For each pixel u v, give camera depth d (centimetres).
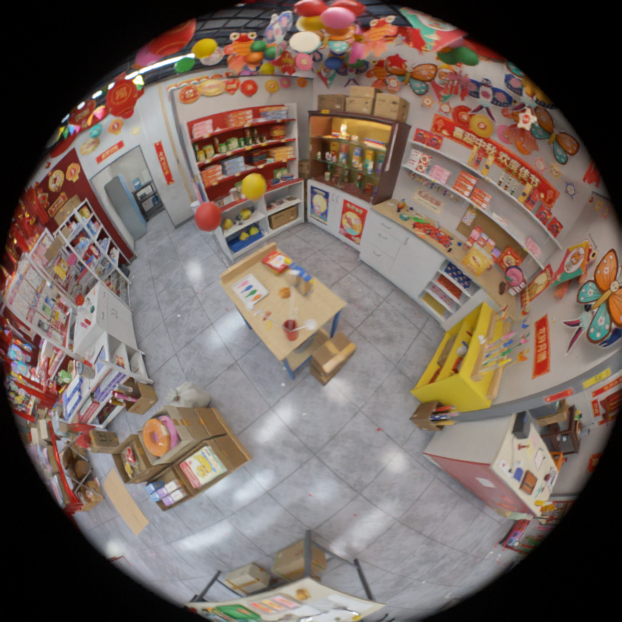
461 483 98.1
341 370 175.8
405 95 85.3
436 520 85.0
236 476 118.9
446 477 112.4
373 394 163.8
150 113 91.5
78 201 81.3
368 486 118.0
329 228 270.6
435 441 128.7
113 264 178.9
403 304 217.5
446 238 160.5
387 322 204.0
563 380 30.2
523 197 69.2
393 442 139.3
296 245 266.1
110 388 103.0
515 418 63.2
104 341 104.0
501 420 72.6
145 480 62.8
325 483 120.9
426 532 78.4
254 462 128.2
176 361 170.9
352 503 109.4
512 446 53.4
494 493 56.1
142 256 267.9
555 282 56.3
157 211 379.0
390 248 196.3
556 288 56.6
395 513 99.2
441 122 87.3
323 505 108.9
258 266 134.2
